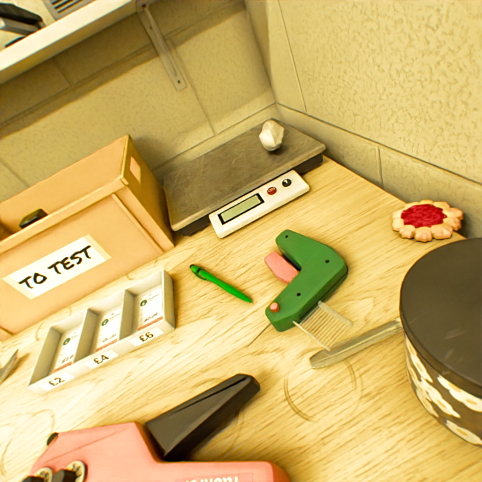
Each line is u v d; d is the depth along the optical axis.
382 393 0.231
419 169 0.362
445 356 0.146
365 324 0.277
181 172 0.643
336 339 0.264
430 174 0.348
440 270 0.179
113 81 0.606
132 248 0.481
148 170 0.647
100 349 0.385
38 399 0.371
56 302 0.492
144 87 0.629
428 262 0.186
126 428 0.249
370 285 0.305
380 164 0.436
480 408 0.149
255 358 0.296
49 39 0.412
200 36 0.609
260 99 0.716
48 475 0.242
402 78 0.314
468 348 0.144
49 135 0.624
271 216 0.462
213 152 0.656
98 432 0.256
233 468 0.197
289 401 0.254
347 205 0.410
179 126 0.693
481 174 0.283
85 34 0.498
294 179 0.475
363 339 0.262
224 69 0.656
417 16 0.261
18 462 0.315
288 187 0.468
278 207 0.472
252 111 0.726
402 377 0.234
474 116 0.259
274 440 0.237
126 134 0.668
